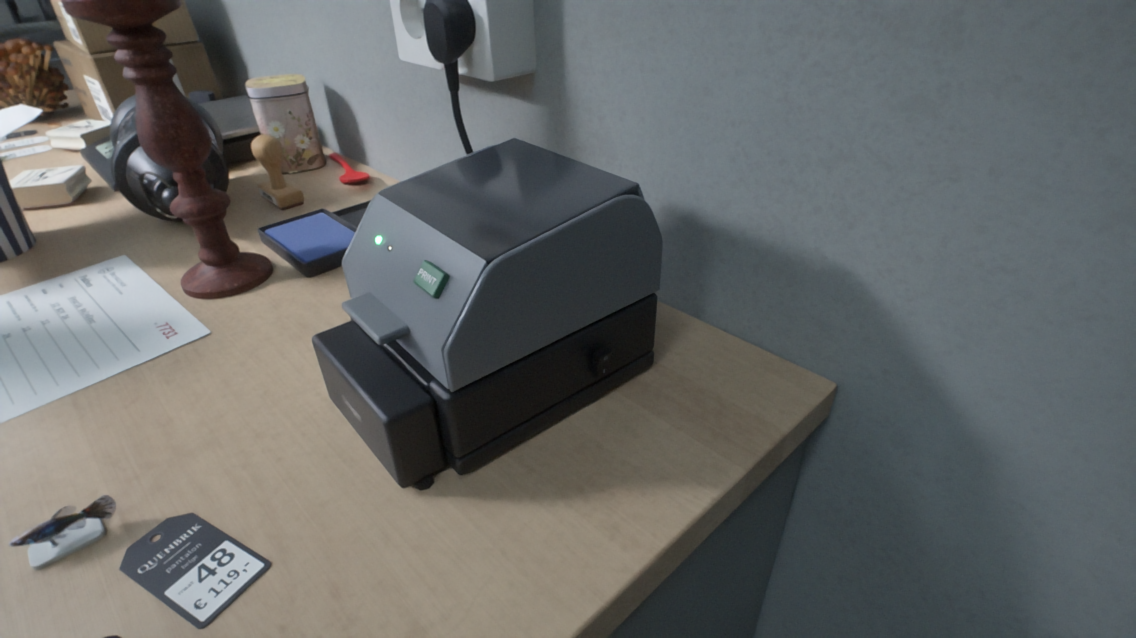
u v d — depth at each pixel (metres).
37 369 0.448
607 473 0.350
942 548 0.407
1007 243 0.308
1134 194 0.265
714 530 0.382
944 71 0.298
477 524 0.323
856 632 0.498
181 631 0.278
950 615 0.424
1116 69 0.254
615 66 0.443
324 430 0.386
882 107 0.324
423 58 0.536
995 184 0.301
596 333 0.370
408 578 0.298
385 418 0.312
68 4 0.405
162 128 0.461
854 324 0.388
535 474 0.351
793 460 0.446
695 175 0.431
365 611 0.284
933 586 0.425
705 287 0.466
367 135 0.775
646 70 0.425
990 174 0.301
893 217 0.343
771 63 0.358
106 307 0.518
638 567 0.299
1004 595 0.388
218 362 0.450
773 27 0.349
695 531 0.328
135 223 0.668
